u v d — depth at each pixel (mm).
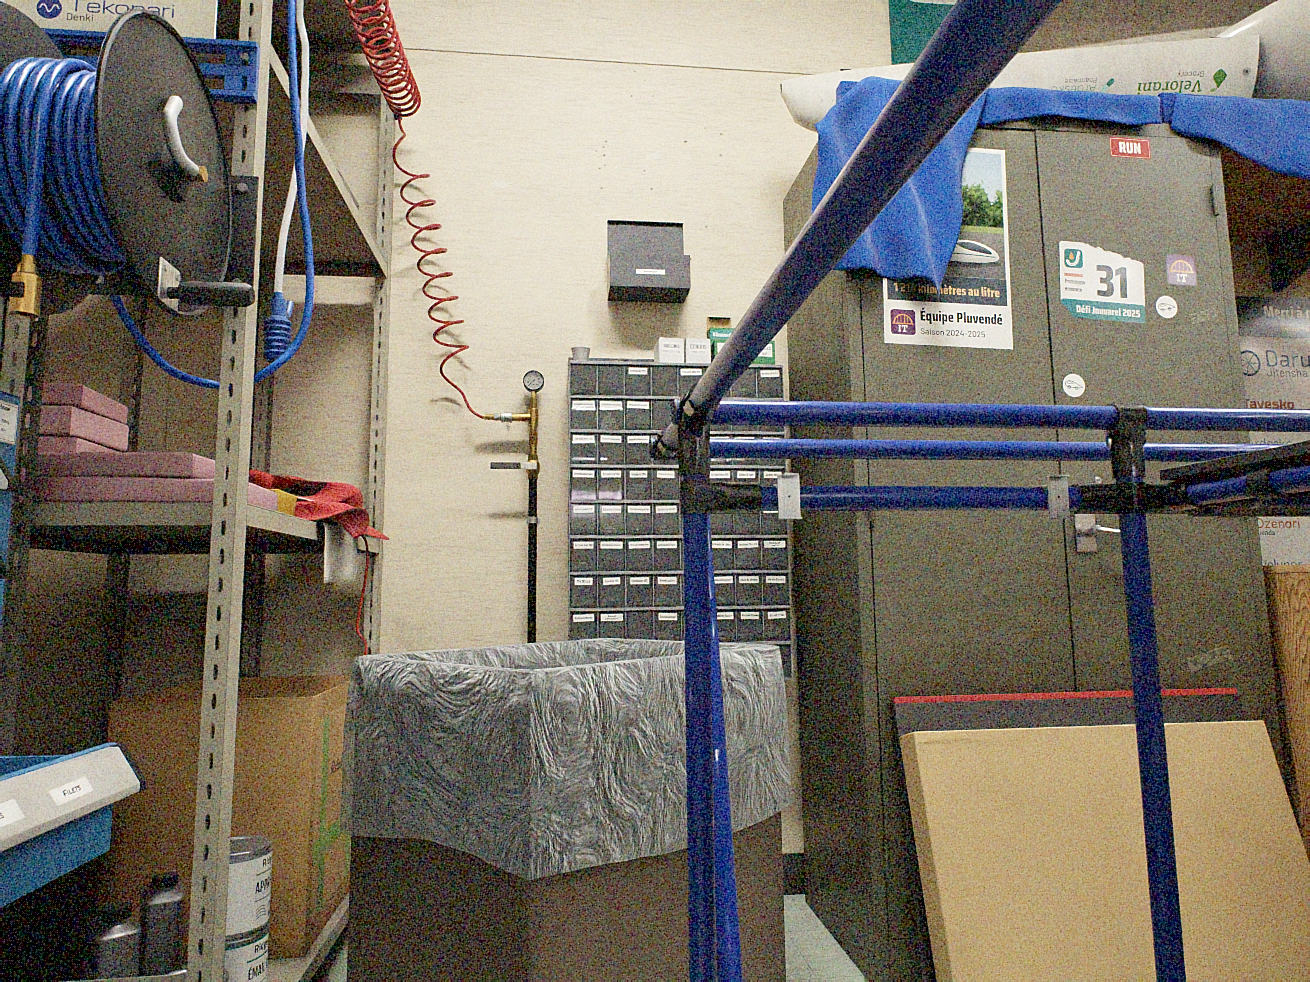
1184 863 1520
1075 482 1776
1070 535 1759
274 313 1295
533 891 1117
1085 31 2516
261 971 1303
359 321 2161
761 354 2113
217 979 1066
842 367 1796
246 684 1931
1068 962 1433
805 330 2065
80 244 940
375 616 2006
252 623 1972
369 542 1924
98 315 2087
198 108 1049
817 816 1957
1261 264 2500
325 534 1504
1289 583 1797
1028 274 1828
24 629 1976
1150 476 1798
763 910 1500
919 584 1709
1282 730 1813
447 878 1231
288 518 1344
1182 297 1863
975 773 1543
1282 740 1813
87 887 1378
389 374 2153
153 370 2085
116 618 1938
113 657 1927
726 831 943
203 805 1071
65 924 1331
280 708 1545
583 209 2271
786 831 2125
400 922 1300
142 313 2069
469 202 2236
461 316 2194
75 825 875
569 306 2232
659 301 2255
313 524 1482
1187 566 1782
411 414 2147
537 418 2127
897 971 1606
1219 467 847
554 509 2159
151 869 1486
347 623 2063
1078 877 1490
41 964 1296
